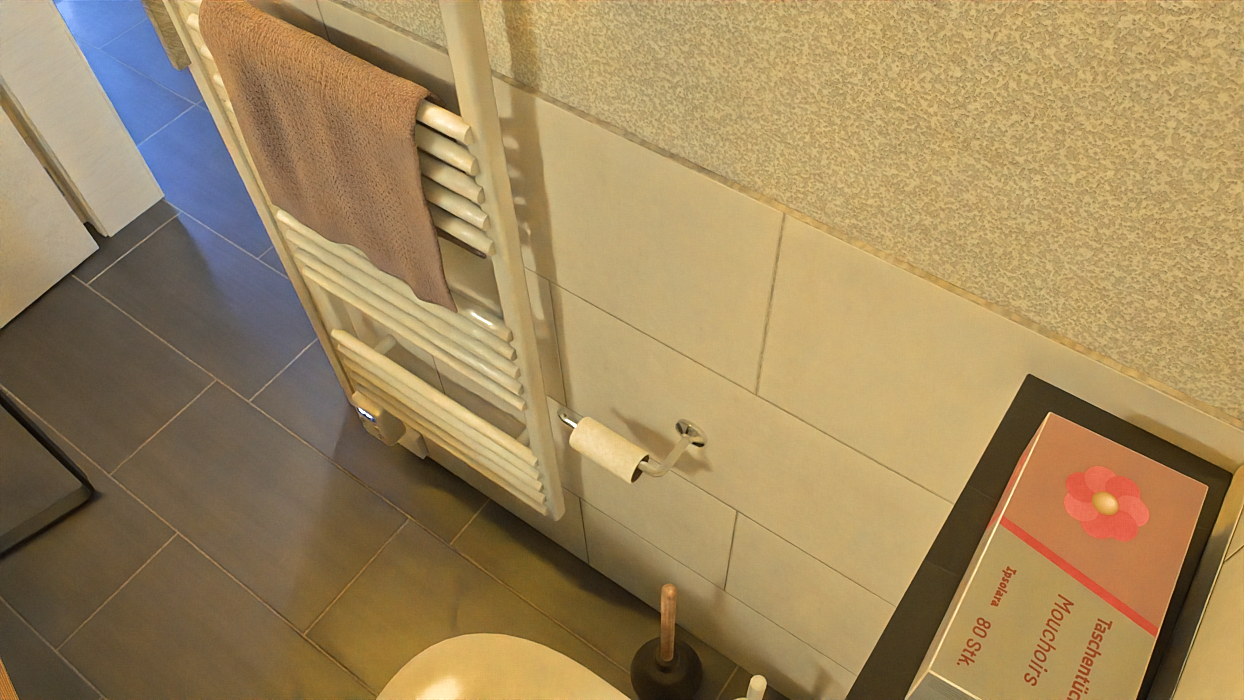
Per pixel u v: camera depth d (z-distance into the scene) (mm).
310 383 2205
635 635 1844
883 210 788
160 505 2031
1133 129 608
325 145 1085
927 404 917
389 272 1253
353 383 2041
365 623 1871
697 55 792
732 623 1666
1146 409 754
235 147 1517
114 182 2423
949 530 723
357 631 1862
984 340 810
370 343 1788
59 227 2331
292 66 1021
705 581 1602
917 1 637
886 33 669
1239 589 588
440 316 1292
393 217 1121
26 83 2117
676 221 955
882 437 1000
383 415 1820
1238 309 652
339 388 2195
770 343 1004
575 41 870
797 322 951
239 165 1561
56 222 2318
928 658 629
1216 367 696
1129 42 571
